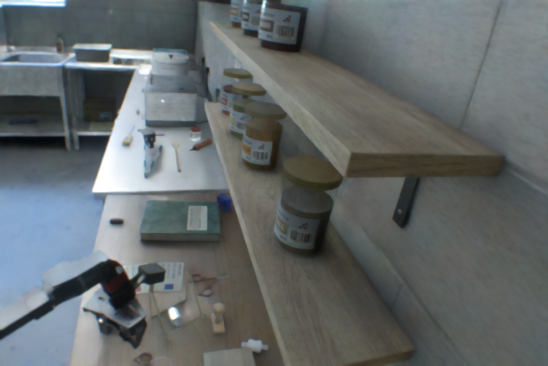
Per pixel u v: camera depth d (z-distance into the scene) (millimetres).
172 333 859
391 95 504
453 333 411
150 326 895
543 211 306
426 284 459
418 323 473
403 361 503
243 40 829
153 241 1194
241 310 989
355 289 562
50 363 1616
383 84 549
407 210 490
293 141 944
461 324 399
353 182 644
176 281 1048
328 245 656
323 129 332
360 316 513
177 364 813
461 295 401
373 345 469
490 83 359
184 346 860
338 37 689
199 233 1213
